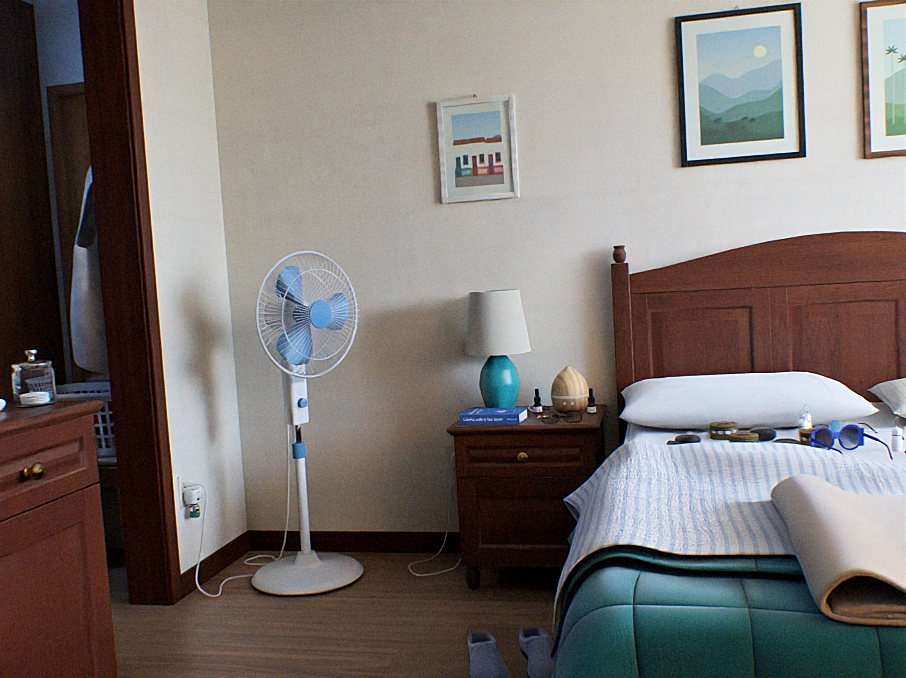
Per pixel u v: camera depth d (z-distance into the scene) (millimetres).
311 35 3373
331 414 3480
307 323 3006
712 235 3111
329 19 3352
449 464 3385
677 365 3119
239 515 3541
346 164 3384
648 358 3138
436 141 3300
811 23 2984
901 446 2244
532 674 2296
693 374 3110
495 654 2347
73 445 1903
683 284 3087
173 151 3174
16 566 1718
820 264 2984
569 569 1461
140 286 2950
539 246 3248
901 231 2976
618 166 3163
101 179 2950
